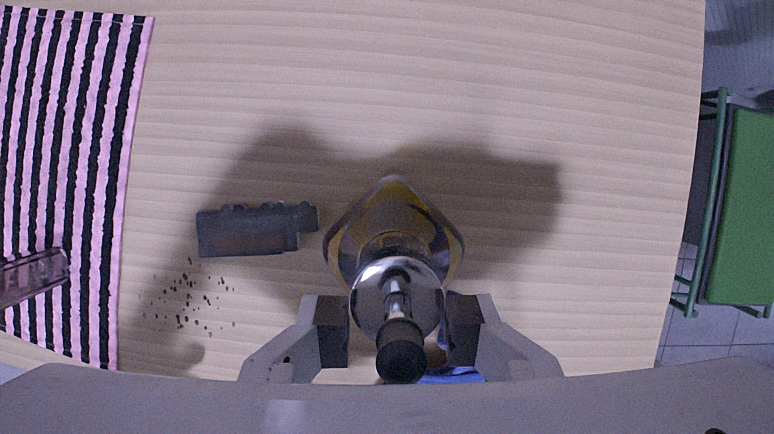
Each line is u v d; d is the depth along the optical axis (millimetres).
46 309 366
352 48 346
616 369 388
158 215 361
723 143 781
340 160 358
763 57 743
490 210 365
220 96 349
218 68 346
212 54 344
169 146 353
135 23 334
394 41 346
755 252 785
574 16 345
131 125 346
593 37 348
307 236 365
